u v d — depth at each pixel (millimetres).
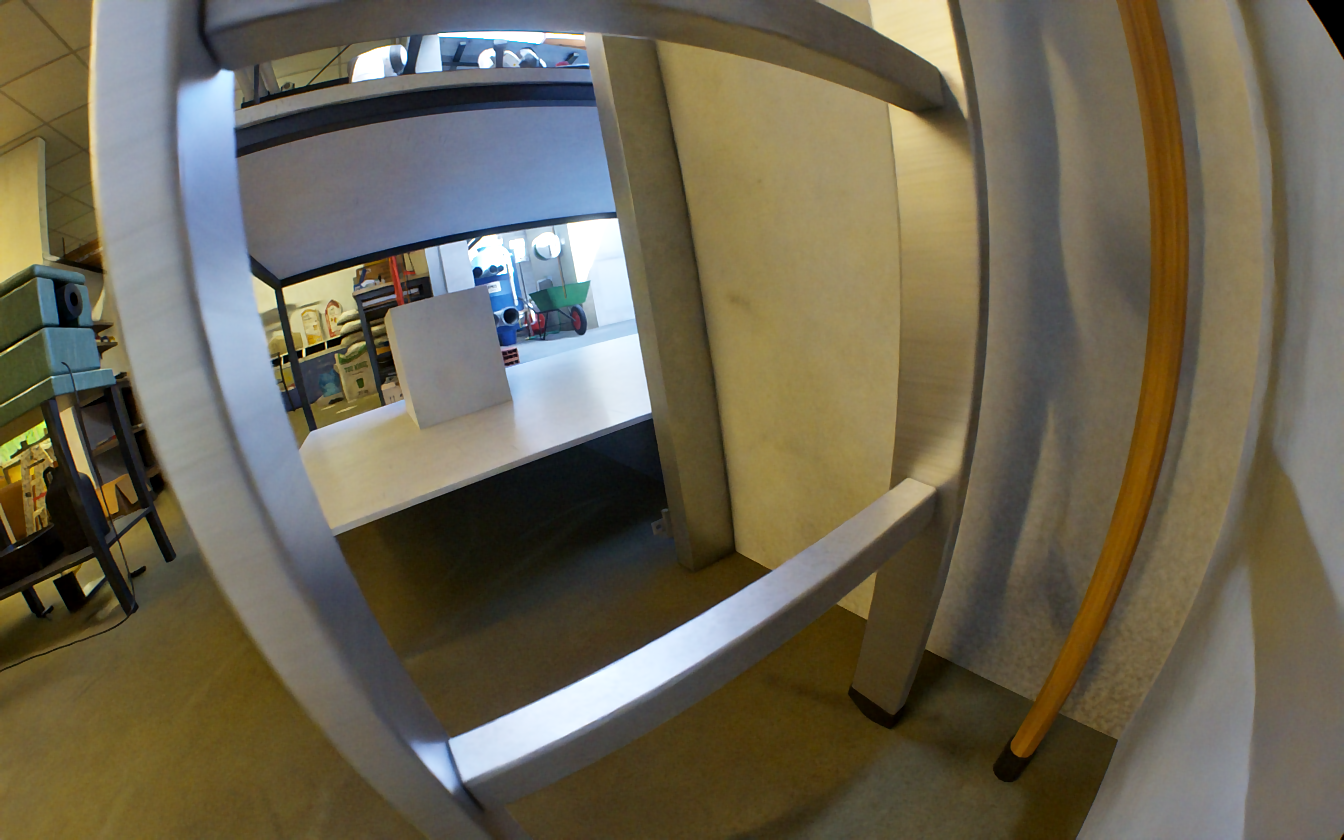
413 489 684
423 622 727
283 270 1215
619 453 1369
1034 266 284
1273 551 87
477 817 142
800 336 537
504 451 786
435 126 641
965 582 428
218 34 51
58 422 596
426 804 122
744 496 733
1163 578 232
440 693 564
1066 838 211
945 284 252
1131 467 197
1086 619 233
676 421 685
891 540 276
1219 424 175
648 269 613
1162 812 93
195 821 291
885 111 336
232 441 73
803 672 517
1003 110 247
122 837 218
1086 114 192
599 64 523
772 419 625
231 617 764
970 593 425
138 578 987
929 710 411
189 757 387
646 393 1000
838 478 555
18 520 1443
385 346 4298
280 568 84
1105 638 286
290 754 437
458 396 1131
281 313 1350
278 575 84
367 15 75
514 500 1172
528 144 872
